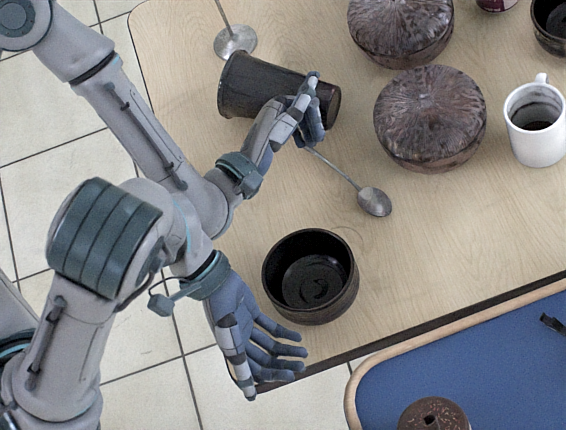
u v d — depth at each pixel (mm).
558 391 1620
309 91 1721
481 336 1680
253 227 1859
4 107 3065
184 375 2612
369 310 1753
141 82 3005
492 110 1862
